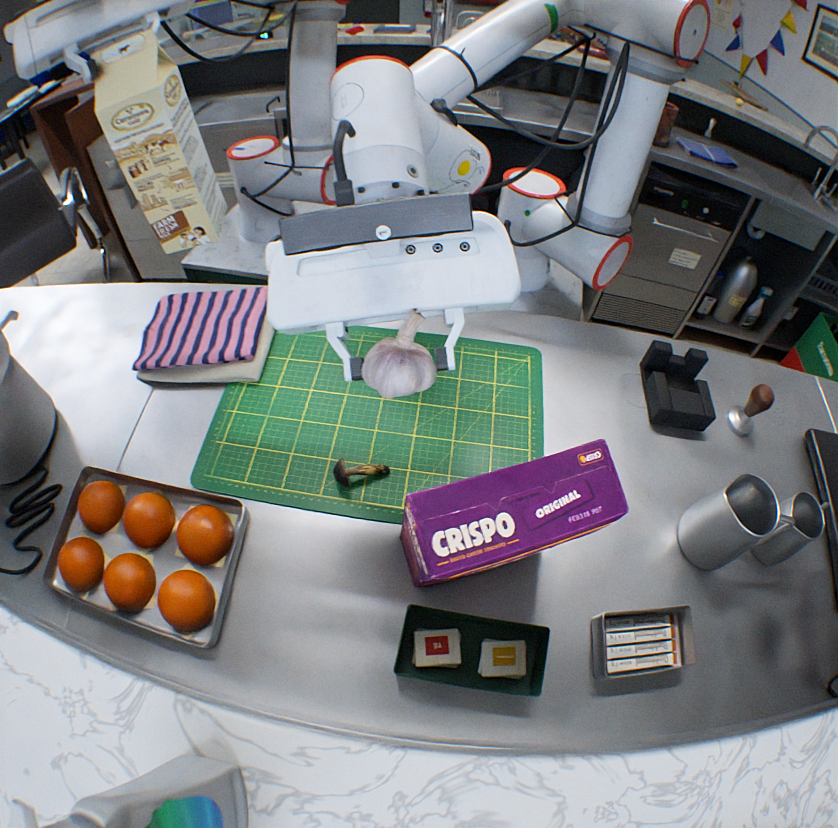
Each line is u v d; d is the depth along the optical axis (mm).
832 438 575
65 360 649
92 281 2136
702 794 193
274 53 1512
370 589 485
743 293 1720
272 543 508
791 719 329
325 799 202
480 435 591
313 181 792
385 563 502
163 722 217
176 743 211
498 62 442
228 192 1614
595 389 641
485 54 426
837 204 1343
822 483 538
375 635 458
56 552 462
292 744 220
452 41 421
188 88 1638
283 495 538
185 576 450
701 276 1643
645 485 560
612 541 519
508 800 204
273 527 518
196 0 1874
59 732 197
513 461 572
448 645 441
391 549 511
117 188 1572
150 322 680
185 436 579
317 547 508
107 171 1491
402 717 411
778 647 431
